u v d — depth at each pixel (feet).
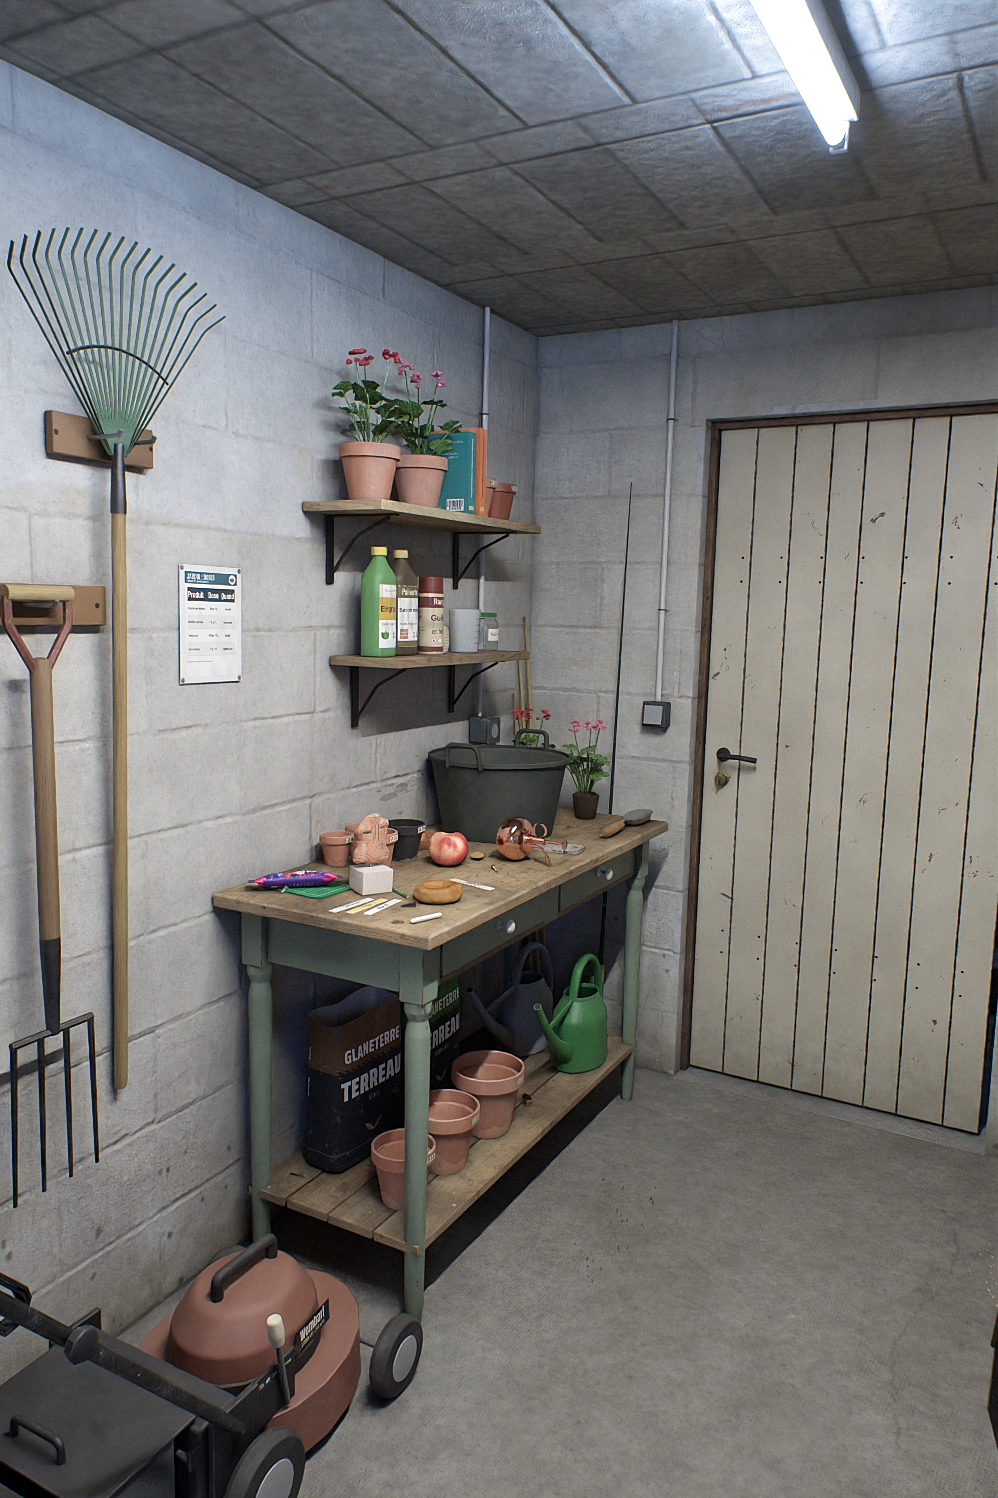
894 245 7.945
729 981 10.902
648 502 10.483
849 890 10.215
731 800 10.680
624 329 10.412
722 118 5.961
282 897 7.287
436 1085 8.914
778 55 5.283
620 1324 7.213
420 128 6.170
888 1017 10.171
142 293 6.169
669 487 10.297
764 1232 8.315
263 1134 7.628
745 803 10.614
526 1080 9.518
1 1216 6.123
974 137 6.144
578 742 11.144
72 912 6.358
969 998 9.800
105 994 6.628
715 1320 7.280
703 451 10.169
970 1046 9.843
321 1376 6.105
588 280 8.935
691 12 4.922
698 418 10.153
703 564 10.441
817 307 9.522
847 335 9.433
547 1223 8.358
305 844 8.236
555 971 11.576
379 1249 7.975
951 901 9.781
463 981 10.628
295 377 7.681
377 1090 8.131
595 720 11.020
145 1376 4.730
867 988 10.236
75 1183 6.575
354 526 8.435
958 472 9.363
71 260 5.973
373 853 7.450
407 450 8.982
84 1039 6.517
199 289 6.818
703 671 10.585
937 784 9.727
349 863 8.274
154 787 6.842
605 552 10.758
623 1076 10.426
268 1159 7.685
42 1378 5.502
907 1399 6.611
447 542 9.678
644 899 10.985
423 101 5.841
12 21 5.163
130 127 6.245
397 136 6.282
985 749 9.502
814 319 9.545
